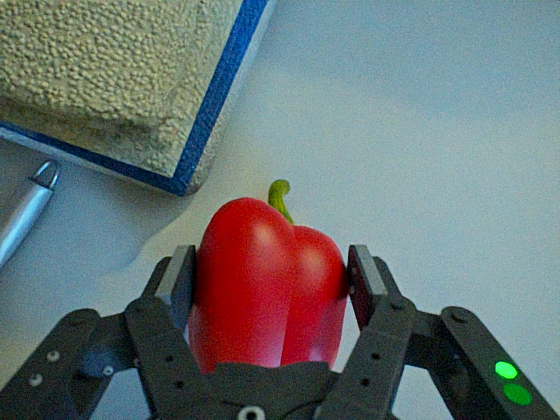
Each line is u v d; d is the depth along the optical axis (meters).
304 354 0.148
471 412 0.103
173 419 0.078
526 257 0.216
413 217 0.221
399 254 0.217
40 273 0.217
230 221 0.149
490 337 0.111
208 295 0.146
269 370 0.102
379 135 0.229
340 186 0.224
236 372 0.100
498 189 0.223
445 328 0.116
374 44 0.240
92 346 0.114
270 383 0.097
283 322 0.148
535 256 0.216
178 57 0.138
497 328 0.209
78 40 0.129
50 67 0.128
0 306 0.214
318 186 0.224
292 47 0.240
